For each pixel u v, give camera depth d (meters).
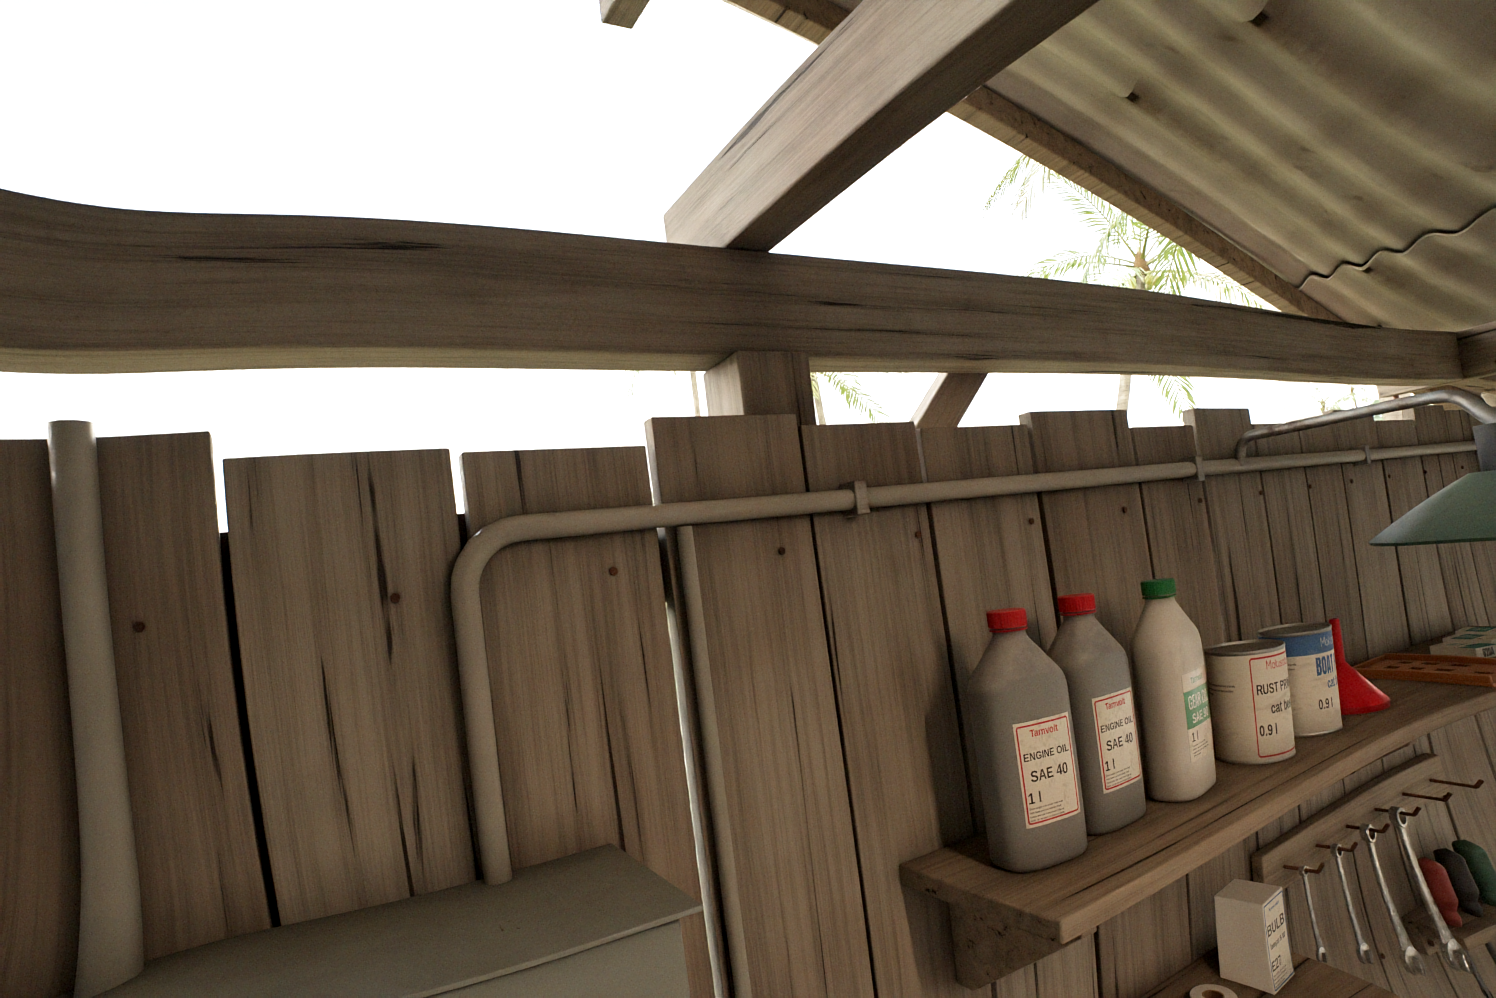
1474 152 1.462
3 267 0.569
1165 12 1.183
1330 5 1.185
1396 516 1.503
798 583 0.813
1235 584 1.182
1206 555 1.152
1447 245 1.718
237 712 0.574
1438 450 1.578
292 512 0.604
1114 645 0.857
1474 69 1.294
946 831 0.870
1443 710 1.049
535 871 0.643
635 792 0.709
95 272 0.591
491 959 0.486
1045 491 1.001
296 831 0.581
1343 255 1.778
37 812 0.508
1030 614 0.966
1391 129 1.392
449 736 0.641
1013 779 0.762
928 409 1.073
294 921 0.571
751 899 0.751
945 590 0.906
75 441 0.515
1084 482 1.001
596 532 0.698
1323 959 1.117
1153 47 1.268
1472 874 1.382
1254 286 1.824
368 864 0.602
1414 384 1.830
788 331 0.897
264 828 0.571
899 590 0.875
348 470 0.627
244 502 0.589
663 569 0.761
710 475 0.778
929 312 1.001
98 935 0.495
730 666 0.766
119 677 0.536
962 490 0.899
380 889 0.604
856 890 0.807
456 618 0.634
